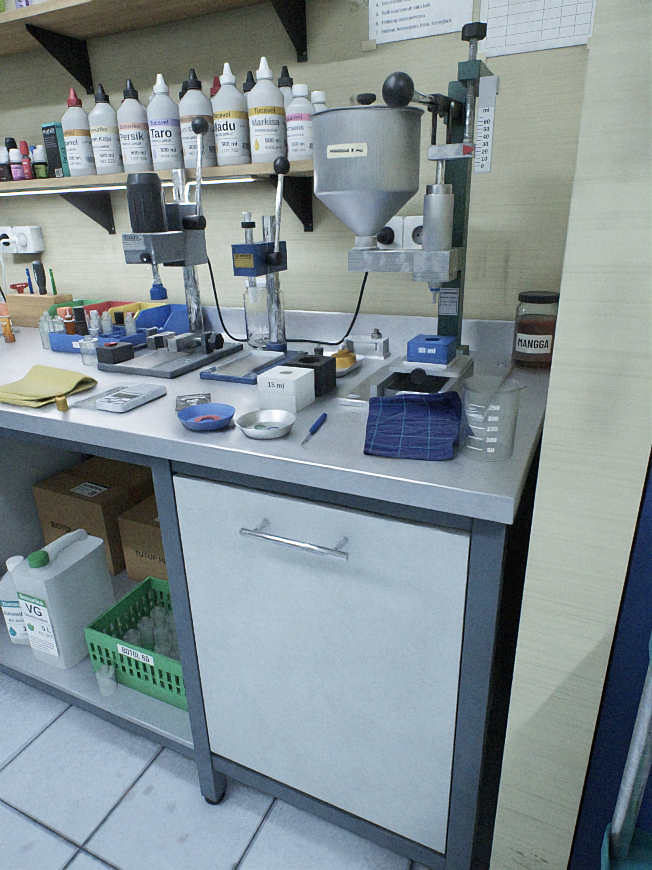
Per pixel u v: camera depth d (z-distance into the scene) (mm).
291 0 1166
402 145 869
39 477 1807
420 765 887
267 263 1128
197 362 1209
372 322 1363
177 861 1090
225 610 960
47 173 1494
